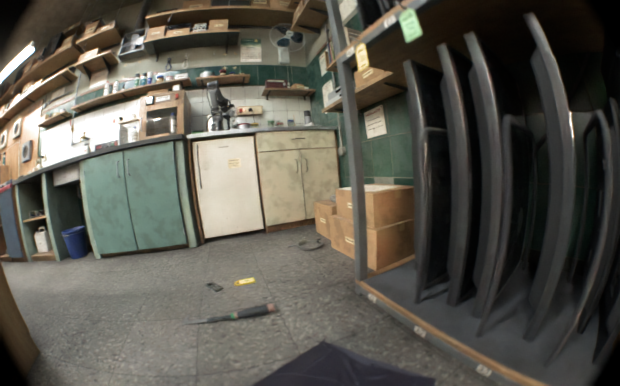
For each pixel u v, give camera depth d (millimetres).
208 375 376
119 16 1190
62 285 578
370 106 1394
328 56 1451
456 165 450
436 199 570
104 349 330
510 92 387
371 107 1386
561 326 173
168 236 1342
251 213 1667
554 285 194
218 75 1891
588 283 93
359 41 505
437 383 290
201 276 977
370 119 1418
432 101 543
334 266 1025
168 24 1433
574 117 270
